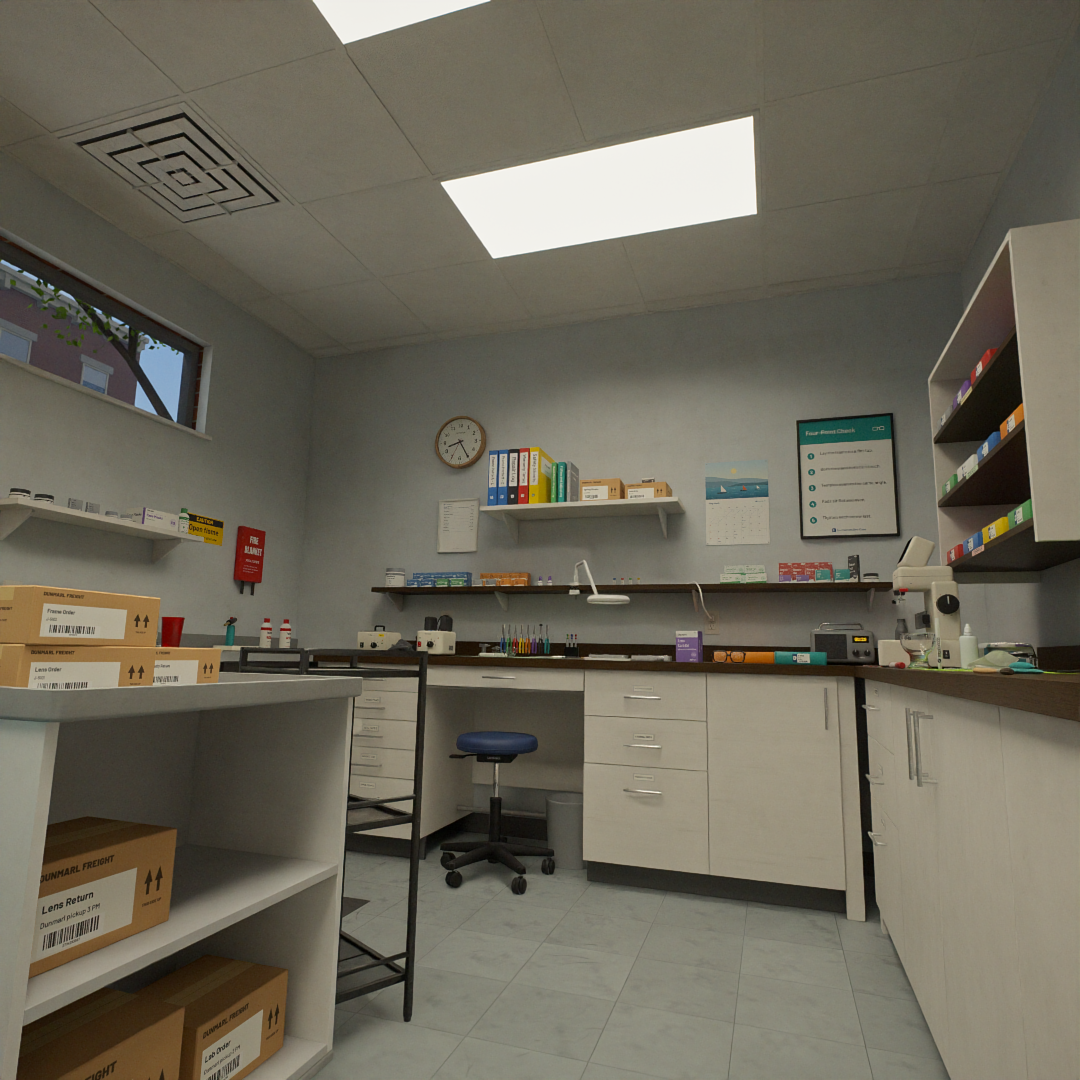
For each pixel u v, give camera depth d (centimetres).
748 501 347.1
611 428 376.1
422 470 409.3
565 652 349.1
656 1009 186.2
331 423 435.1
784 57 216.5
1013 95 229.0
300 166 270.2
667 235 309.1
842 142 251.4
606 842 283.8
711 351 365.1
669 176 269.6
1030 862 91.7
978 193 277.0
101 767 136.9
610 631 359.5
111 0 202.5
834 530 331.7
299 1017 141.4
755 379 355.6
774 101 233.3
